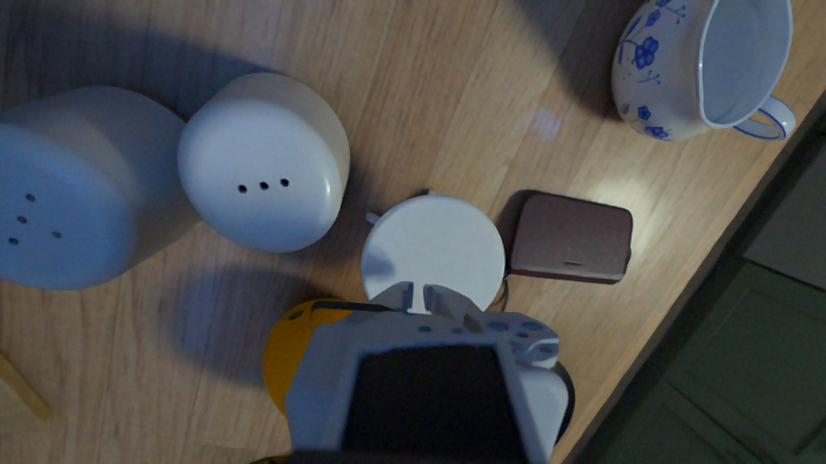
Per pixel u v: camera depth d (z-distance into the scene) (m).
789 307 1.291
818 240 1.253
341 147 0.160
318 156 0.125
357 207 0.228
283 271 0.233
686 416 1.490
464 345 0.077
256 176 0.122
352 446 0.055
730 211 0.312
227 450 0.283
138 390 0.243
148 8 0.165
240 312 0.238
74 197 0.112
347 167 0.174
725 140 0.278
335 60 0.191
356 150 0.213
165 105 0.174
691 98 0.188
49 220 0.113
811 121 1.368
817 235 1.259
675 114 0.202
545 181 0.254
